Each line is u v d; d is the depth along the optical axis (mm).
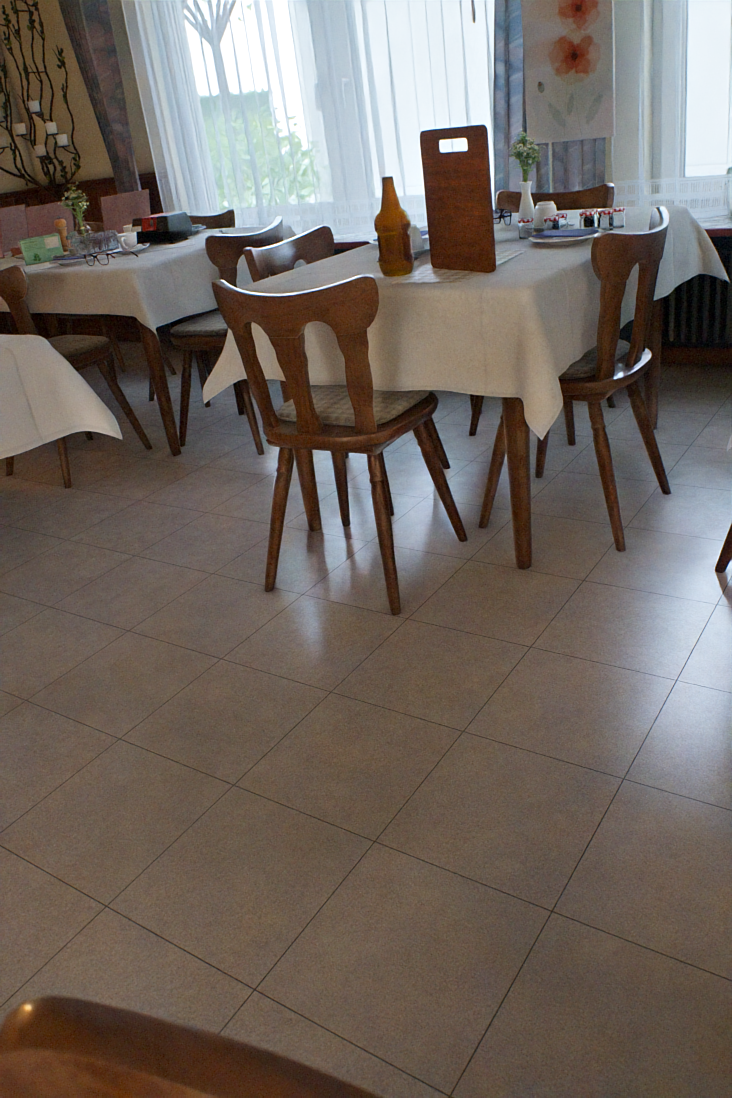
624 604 2105
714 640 1926
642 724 1706
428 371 2117
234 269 3144
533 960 1269
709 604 2058
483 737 1732
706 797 1512
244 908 1421
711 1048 1116
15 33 4904
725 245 3491
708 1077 1083
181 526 2860
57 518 3060
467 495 2799
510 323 1937
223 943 1363
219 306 2095
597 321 2233
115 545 2789
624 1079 1096
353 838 1532
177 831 1600
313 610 2264
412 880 1431
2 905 1486
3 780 1792
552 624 2066
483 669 1938
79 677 2113
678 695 1772
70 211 4049
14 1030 345
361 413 2043
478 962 1277
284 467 2268
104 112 4722
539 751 1674
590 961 1255
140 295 3082
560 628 2047
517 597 2196
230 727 1862
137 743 1851
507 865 1435
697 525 2422
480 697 1849
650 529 2435
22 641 2305
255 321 1994
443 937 1324
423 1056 1158
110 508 3082
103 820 1649
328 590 2350
